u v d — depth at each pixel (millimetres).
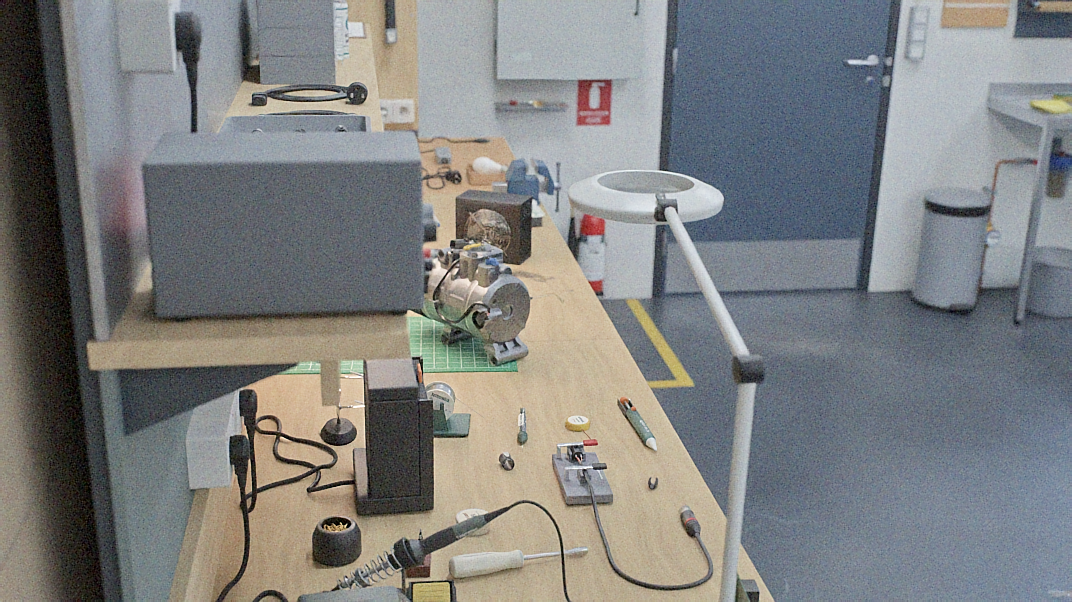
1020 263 5666
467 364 2277
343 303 1104
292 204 1068
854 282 5577
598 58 4909
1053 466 3938
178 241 1064
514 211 2833
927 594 3211
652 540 1689
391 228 1088
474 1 4911
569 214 5267
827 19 5151
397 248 1095
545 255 2955
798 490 3746
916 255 5574
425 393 1718
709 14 5071
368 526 1710
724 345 4905
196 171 1046
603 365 2294
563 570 1532
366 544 1664
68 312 1289
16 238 1102
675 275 5436
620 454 1940
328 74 2348
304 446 1944
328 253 1087
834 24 5163
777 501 3676
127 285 1136
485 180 3608
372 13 4079
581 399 2142
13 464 1073
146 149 1260
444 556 1638
